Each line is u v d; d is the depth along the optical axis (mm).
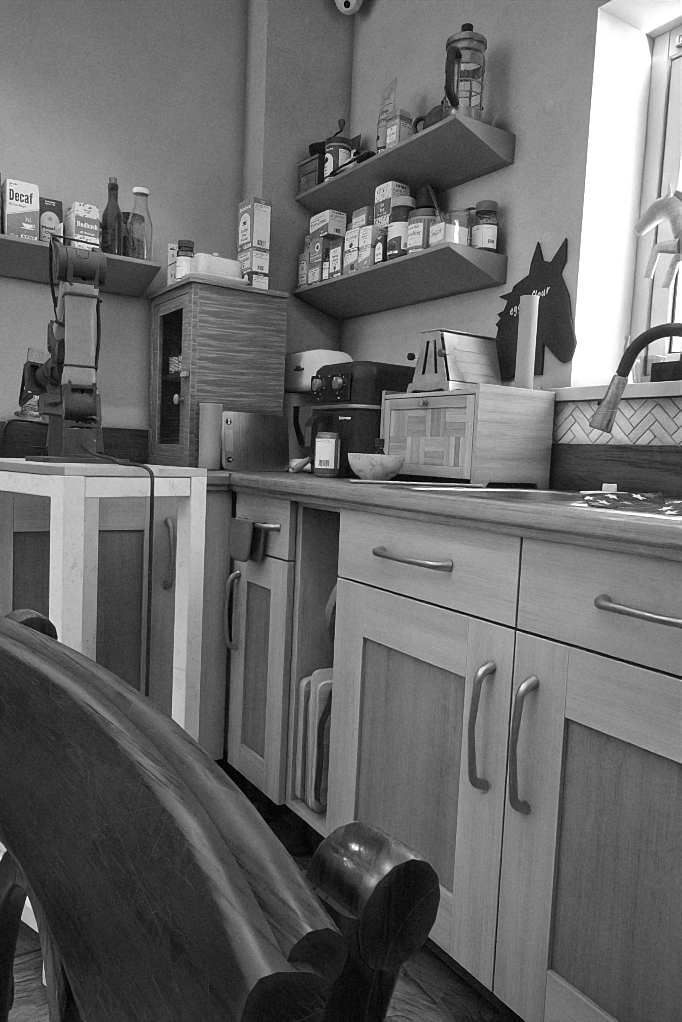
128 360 2395
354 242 2220
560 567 1066
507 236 1973
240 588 1933
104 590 1818
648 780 962
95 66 2263
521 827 1132
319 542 1743
